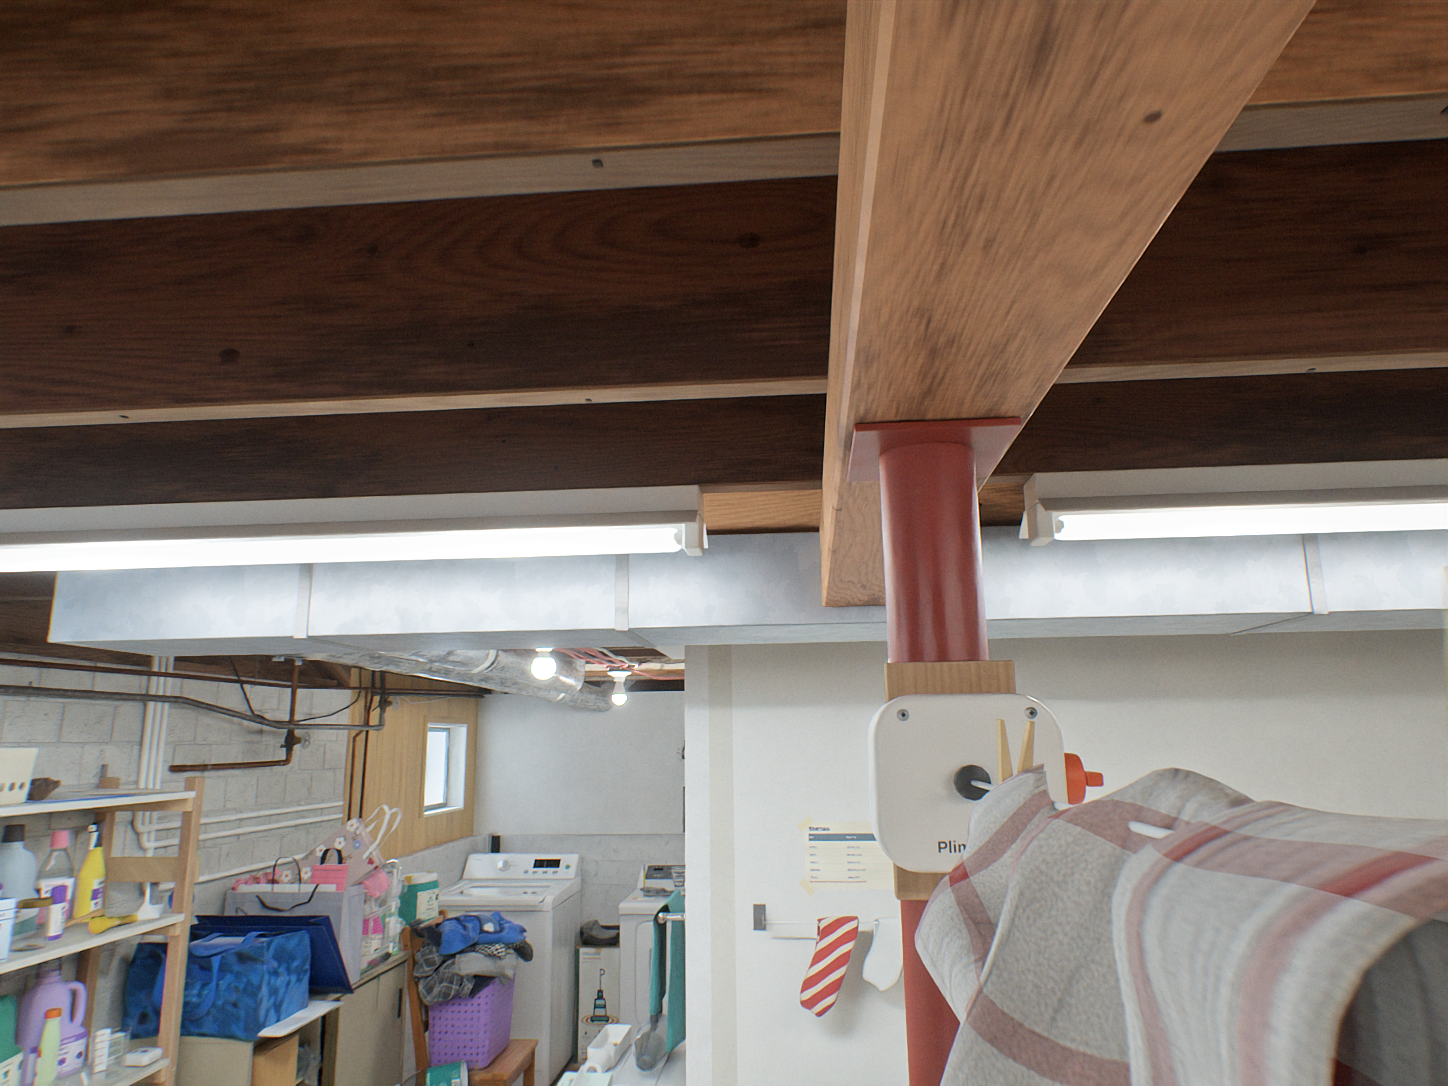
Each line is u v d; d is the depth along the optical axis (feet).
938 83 1.093
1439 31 1.857
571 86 1.997
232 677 11.390
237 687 11.461
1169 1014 0.657
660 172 2.034
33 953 7.201
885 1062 7.107
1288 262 3.167
